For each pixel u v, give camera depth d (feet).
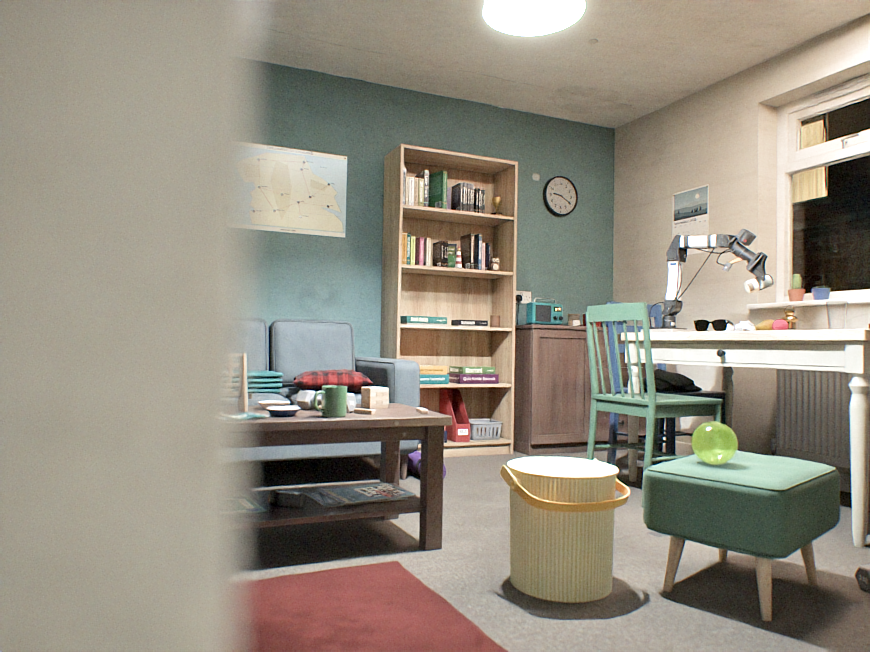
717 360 9.301
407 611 5.300
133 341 0.320
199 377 0.331
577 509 5.551
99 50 0.317
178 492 0.326
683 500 5.657
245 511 6.631
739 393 12.332
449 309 13.869
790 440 10.982
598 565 5.695
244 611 5.239
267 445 6.353
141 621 0.319
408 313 13.486
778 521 5.126
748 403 12.143
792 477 5.511
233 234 0.338
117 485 0.316
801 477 5.575
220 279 0.336
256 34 11.425
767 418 11.764
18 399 0.301
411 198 12.734
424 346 13.619
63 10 0.311
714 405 9.658
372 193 13.314
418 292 13.585
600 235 15.645
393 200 12.824
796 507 5.264
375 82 13.382
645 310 9.082
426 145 13.824
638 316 9.194
